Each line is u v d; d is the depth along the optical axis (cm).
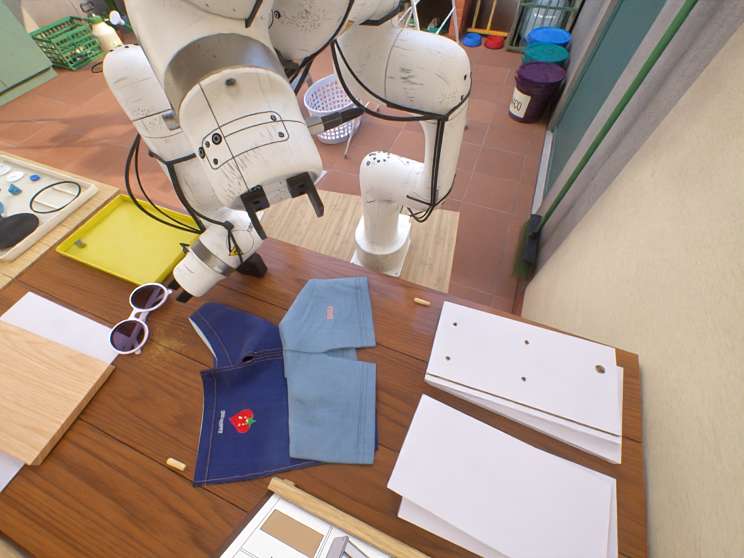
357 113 21.6
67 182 77.2
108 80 35.0
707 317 42.4
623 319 60.5
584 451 44.4
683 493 37.6
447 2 305.9
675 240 53.5
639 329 55.0
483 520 38.2
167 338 55.5
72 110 250.4
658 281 54.3
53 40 267.1
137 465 45.0
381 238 66.7
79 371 50.8
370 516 41.1
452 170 45.7
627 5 143.5
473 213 178.3
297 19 22.8
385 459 44.5
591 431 43.0
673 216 56.1
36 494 43.4
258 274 60.2
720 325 40.1
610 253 73.9
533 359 48.6
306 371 49.3
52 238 69.0
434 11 315.3
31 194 76.5
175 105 17.6
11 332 54.9
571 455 44.2
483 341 50.4
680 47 73.8
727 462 33.9
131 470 44.7
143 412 48.9
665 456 41.6
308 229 82.7
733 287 40.1
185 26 16.1
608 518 37.9
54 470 45.0
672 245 53.9
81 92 265.4
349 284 59.3
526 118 220.0
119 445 46.5
